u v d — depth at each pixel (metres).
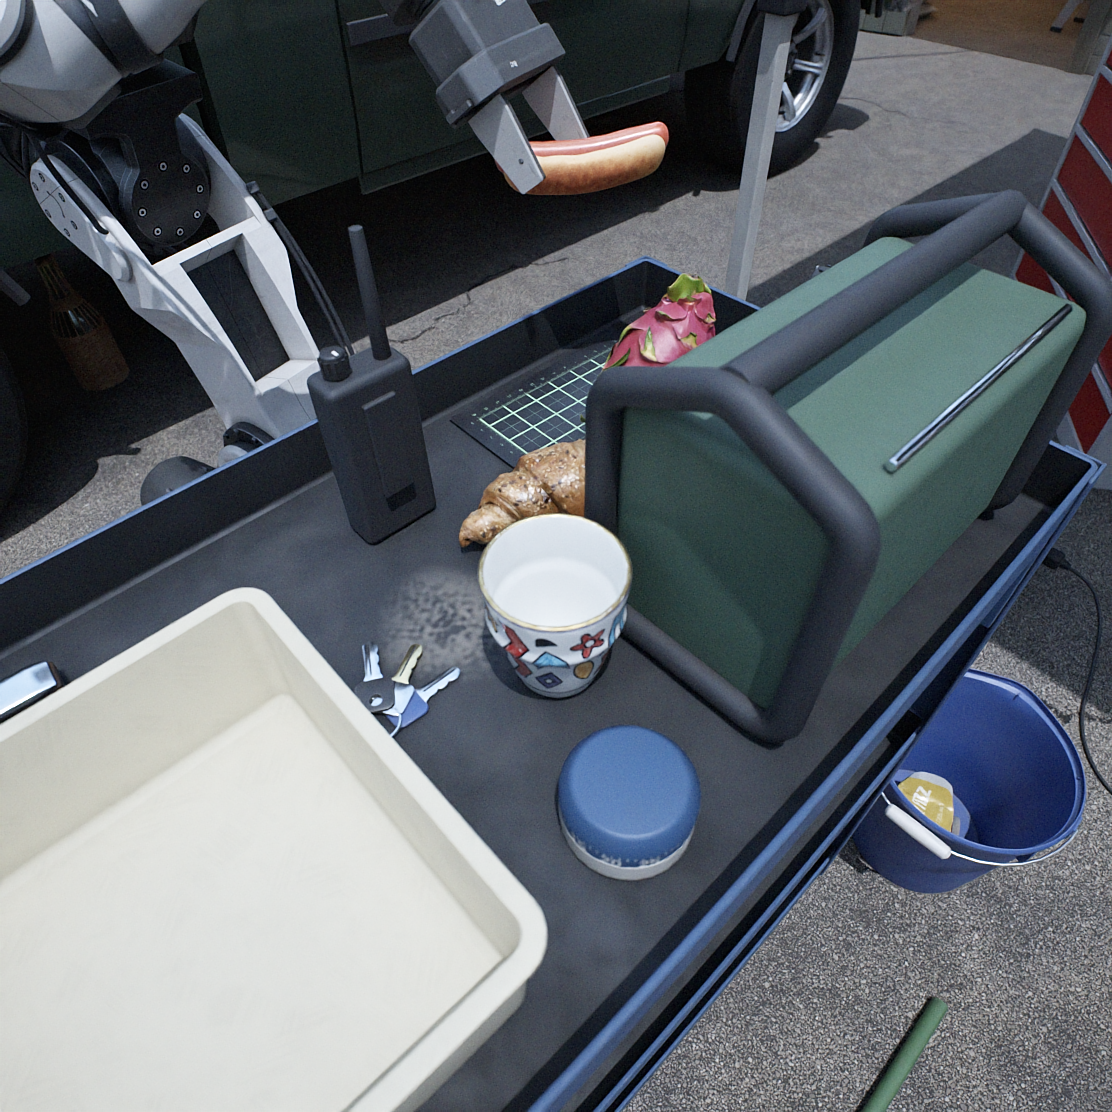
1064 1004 1.009
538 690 0.427
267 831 0.384
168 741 0.395
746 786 0.399
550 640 0.366
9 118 0.489
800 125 2.935
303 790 0.399
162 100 0.701
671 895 0.362
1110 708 1.324
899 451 0.313
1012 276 2.307
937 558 0.476
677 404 0.318
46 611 0.475
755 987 1.040
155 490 1.274
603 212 2.794
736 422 0.295
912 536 0.376
